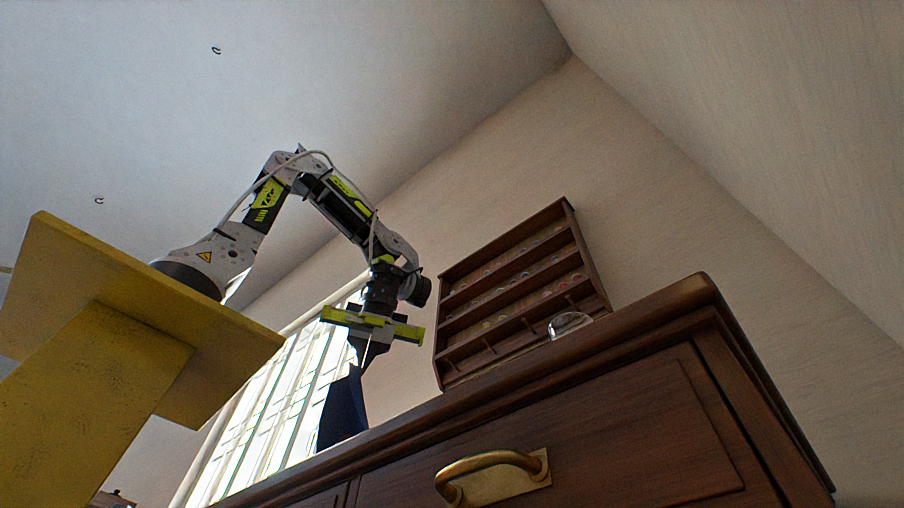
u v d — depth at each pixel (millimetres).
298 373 2295
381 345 692
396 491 422
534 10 2326
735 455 257
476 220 1769
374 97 2638
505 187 1797
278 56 2507
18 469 277
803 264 742
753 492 240
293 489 535
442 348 1253
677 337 335
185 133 2816
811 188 536
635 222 1105
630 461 293
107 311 371
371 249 741
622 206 1186
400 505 406
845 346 621
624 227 1121
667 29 678
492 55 2472
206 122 2766
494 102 2636
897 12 263
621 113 1553
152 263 453
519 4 2311
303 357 2378
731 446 262
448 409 428
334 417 631
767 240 819
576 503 298
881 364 580
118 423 328
